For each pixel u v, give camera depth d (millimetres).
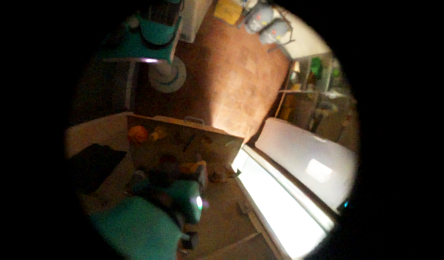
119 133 683
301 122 1296
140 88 843
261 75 1208
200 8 306
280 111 1448
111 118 548
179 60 804
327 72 648
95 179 185
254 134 1783
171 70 777
